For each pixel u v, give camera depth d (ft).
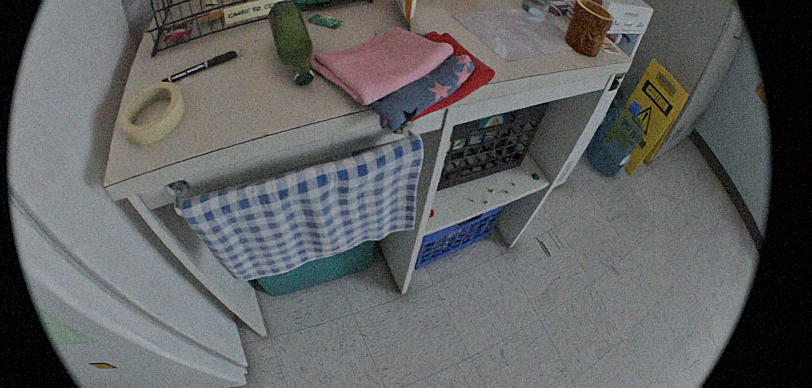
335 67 1.552
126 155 1.245
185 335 1.952
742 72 4.109
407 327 3.671
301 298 3.803
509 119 3.734
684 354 3.079
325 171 1.525
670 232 4.528
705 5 3.215
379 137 1.788
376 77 1.475
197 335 2.146
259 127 1.386
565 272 4.138
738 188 4.814
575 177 5.191
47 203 0.831
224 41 1.813
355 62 1.597
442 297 3.921
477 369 3.352
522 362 3.384
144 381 1.874
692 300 3.657
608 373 3.158
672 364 3.027
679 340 3.257
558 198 4.910
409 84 1.510
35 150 0.786
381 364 3.375
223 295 2.391
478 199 3.155
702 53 3.656
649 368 3.081
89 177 1.272
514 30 2.057
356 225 1.901
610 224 4.633
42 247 0.722
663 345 3.267
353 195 1.667
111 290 1.253
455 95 1.553
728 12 2.781
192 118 1.404
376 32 1.884
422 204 2.532
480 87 1.609
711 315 3.396
